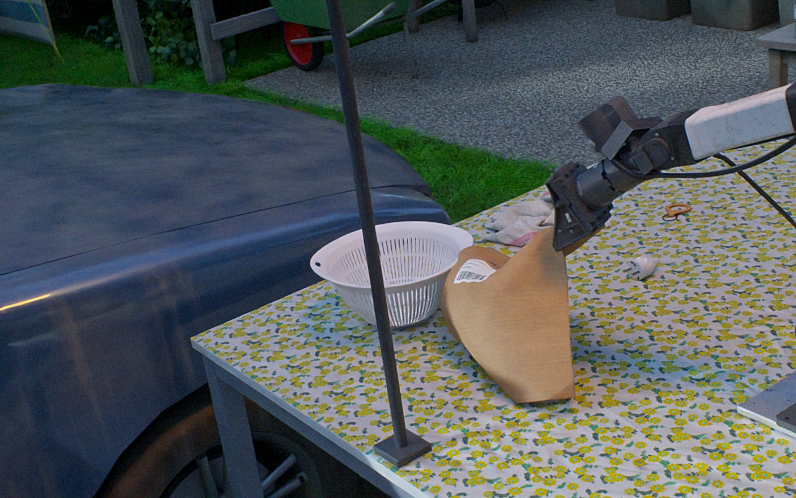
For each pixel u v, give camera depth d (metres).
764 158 1.551
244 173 2.580
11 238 2.233
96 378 2.114
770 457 1.554
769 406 1.639
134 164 2.636
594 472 1.573
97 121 3.028
